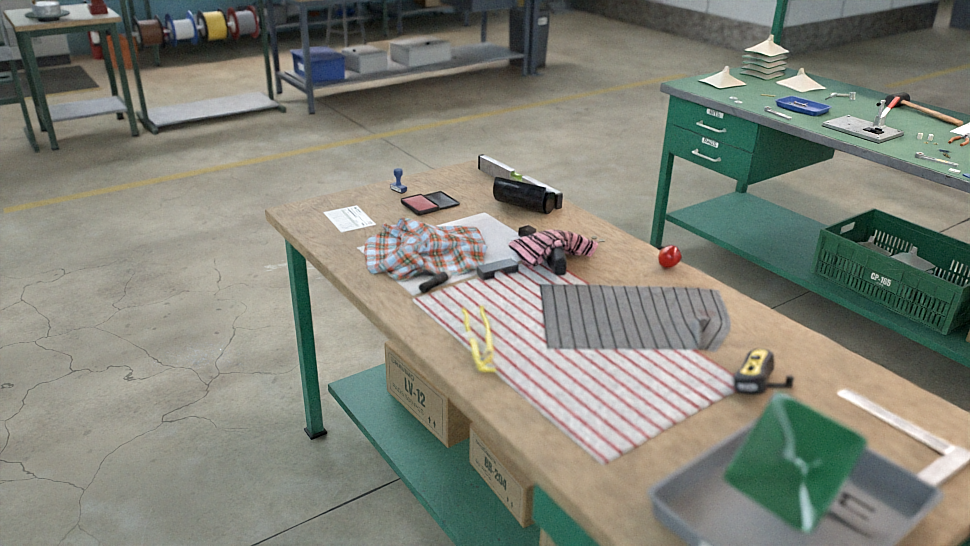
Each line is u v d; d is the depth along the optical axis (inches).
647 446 55.94
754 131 128.05
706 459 52.51
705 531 49.02
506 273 77.42
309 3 214.67
